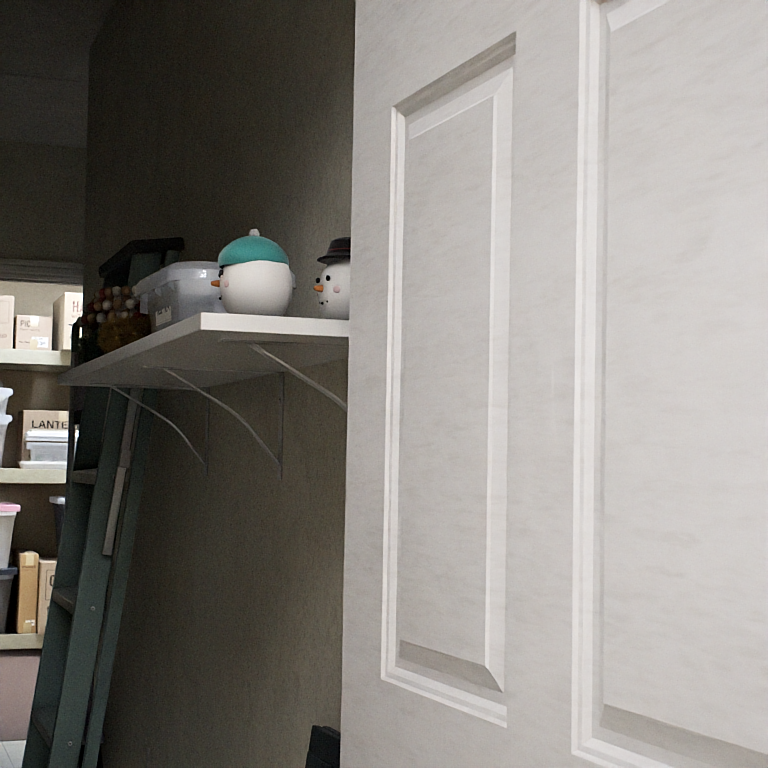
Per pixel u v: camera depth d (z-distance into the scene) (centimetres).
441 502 134.4
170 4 362.9
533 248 118.8
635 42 105.5
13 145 647.8
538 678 115.1
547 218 116.8
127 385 298.5
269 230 264.0
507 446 123.9
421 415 139.6
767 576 88.6
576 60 113.4
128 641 385.9
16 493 991.5
